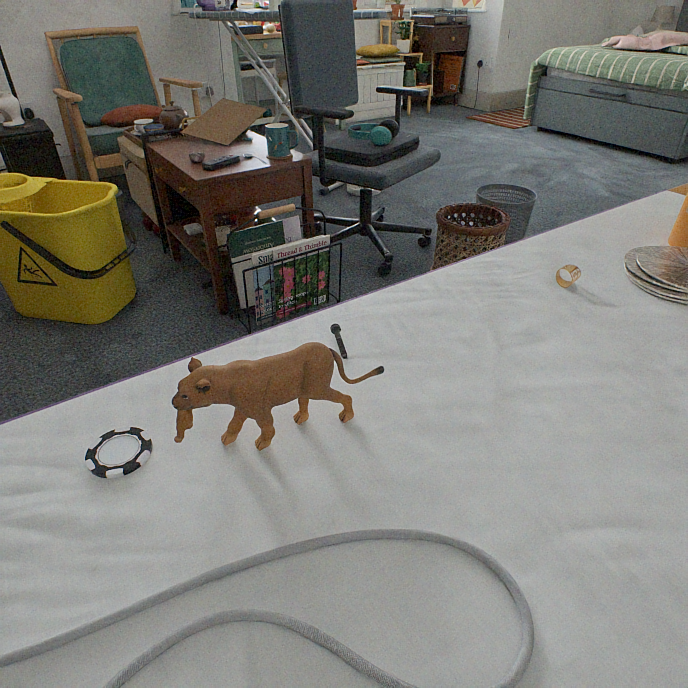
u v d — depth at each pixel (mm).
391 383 364
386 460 305
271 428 306
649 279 470
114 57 2755
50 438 322
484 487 288
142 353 1632
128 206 2754
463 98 4992
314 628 220
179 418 281
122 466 298
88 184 1755
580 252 541
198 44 3137
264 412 291
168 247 2237
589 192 2877
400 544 259
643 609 229
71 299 1707
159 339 1696
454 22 4533
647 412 336
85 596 237
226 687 205
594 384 361
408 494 284
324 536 257
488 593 237
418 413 338
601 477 292
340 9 1901
